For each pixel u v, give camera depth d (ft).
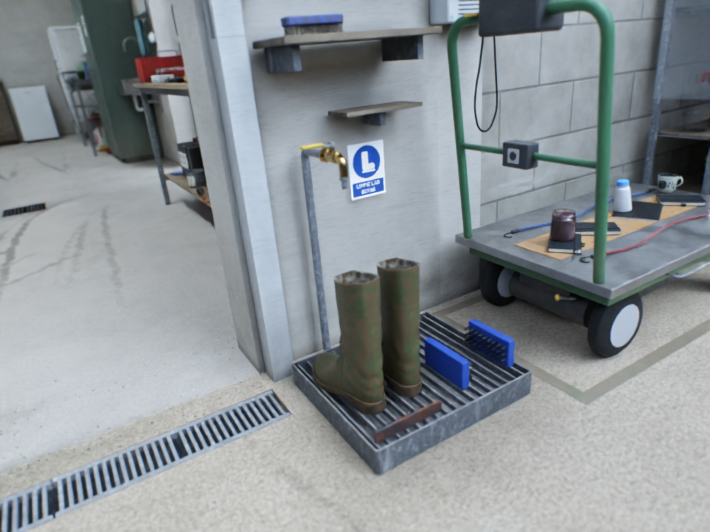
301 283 5.307
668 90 7.717
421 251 6.050
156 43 15.564
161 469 4.191
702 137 6.995
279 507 3.737
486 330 4.852
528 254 5.206
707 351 5.082
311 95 4.769
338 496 3.786
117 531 3.656
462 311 6.249
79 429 4.750
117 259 9.020
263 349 5.214
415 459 4.064
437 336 5.715
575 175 7.144
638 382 4.723
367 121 5.005
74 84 20.930
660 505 3.492
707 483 3.627
